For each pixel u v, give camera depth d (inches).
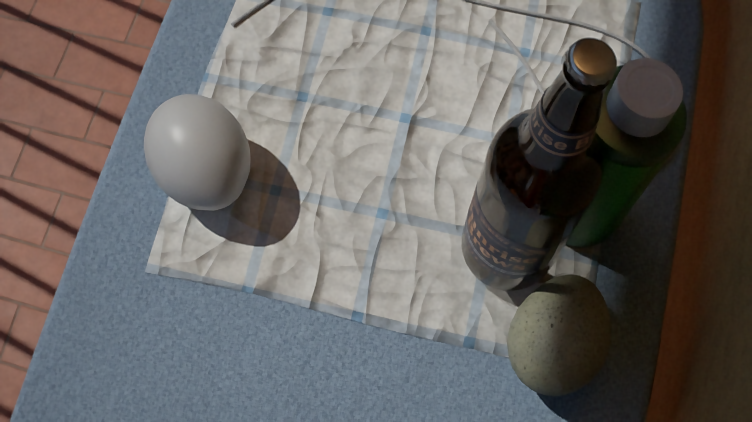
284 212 23.96
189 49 25.62
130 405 22.23
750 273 20.46
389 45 25.69
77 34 65.60
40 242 60.17
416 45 25.70
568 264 23.55
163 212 23.92
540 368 20.59
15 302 58.75
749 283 20.36
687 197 27.99
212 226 23.80
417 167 24.43
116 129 63.01
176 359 22.64
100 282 23.29
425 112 24.99
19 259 59.75
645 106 17.82
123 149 24.56
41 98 63.81
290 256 23.55
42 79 64.33
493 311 23.11
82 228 23.84
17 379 57.03
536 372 20.67
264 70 25.37
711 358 21.72
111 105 63.64
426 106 25.05
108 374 22.48
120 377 22.46
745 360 19.33
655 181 24.40
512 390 22.47
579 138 16.38
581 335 20.51
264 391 22.40
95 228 23.78
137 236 23.72
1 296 58.87
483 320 23.03
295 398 22.35
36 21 65.99
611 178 19.57
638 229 23.93
